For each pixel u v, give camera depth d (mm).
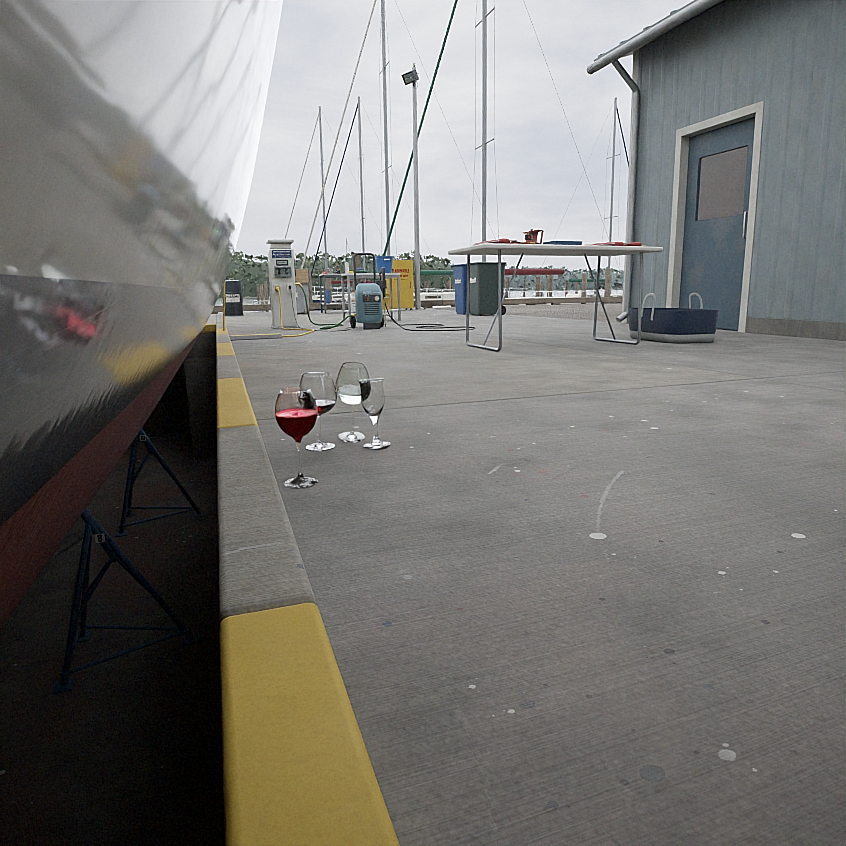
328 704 489
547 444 1648
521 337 5313
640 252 4333
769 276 5274
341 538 1041
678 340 4541
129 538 4819
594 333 4971
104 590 3959
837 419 1891
